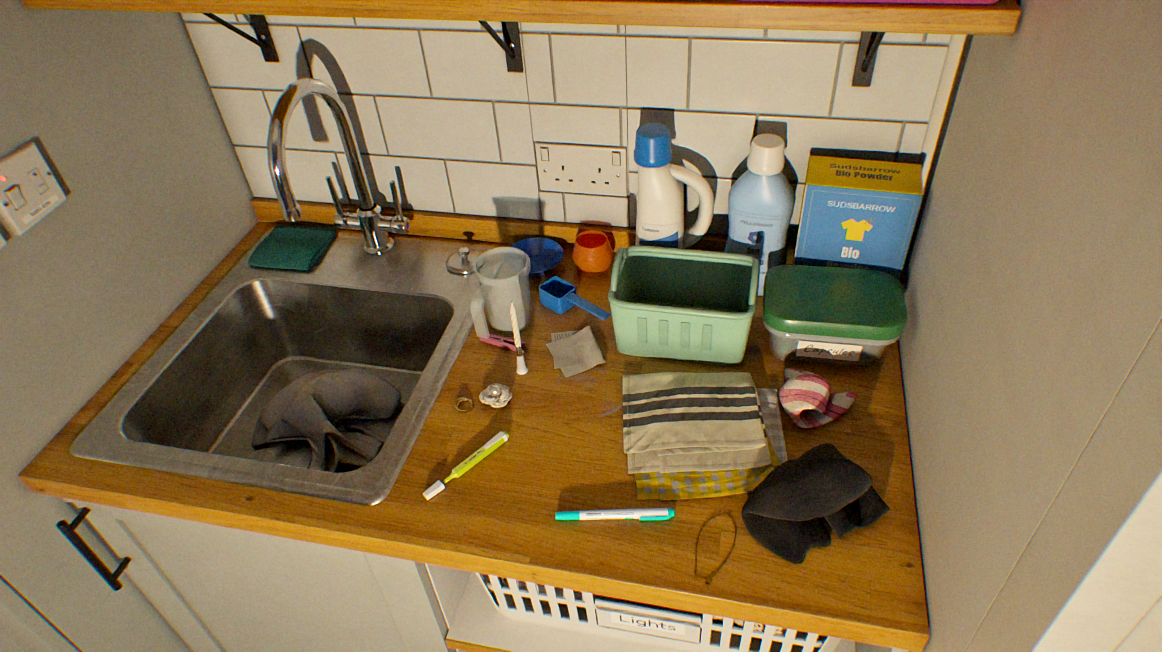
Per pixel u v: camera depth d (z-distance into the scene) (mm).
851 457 956
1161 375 412
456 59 1143
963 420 757
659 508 904
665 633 1040
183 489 976
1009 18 714
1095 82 537
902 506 899
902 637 795
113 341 1140
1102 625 498
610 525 902
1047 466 546
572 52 1095
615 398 1053
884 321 1001
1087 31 560
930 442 873
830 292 1051
